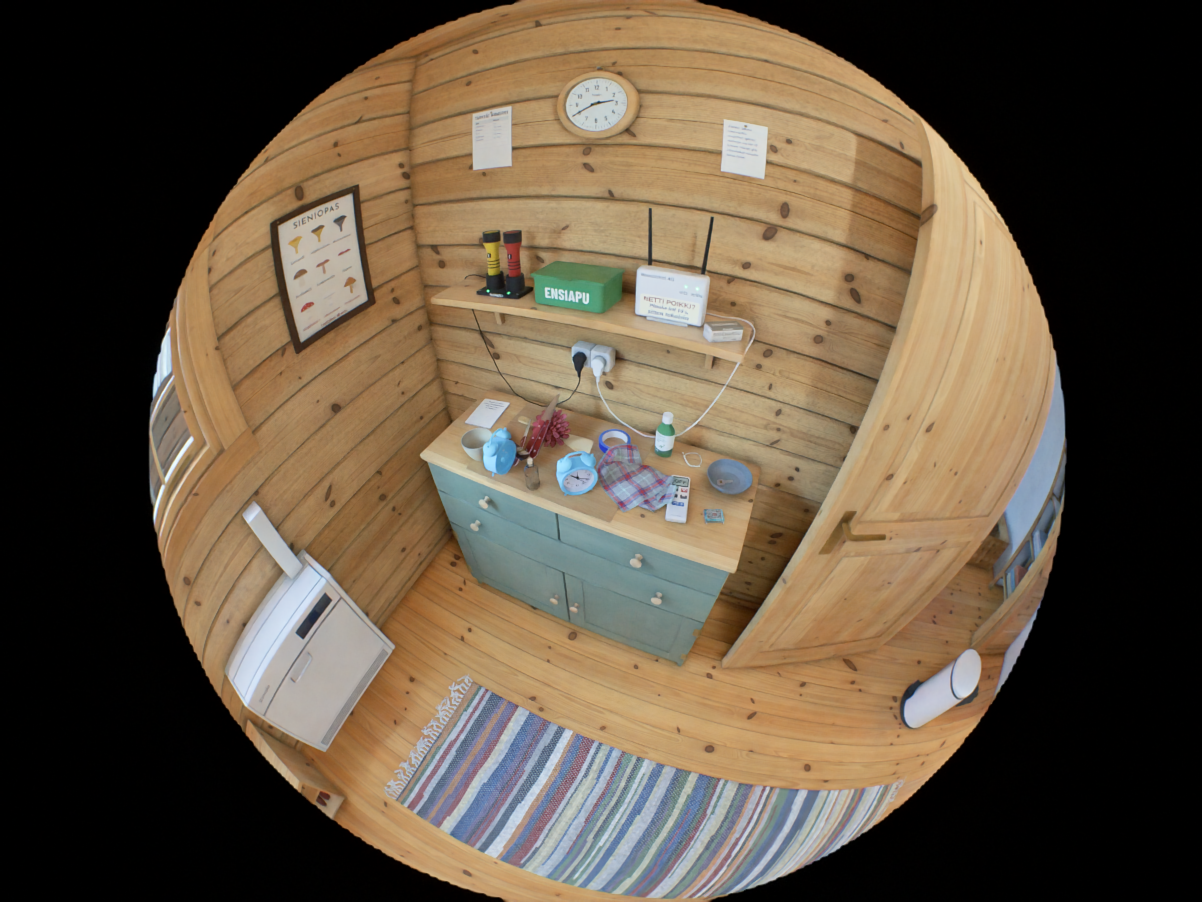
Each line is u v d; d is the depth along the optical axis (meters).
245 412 0.822
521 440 1.321
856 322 0.884
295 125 0.447
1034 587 0.858
